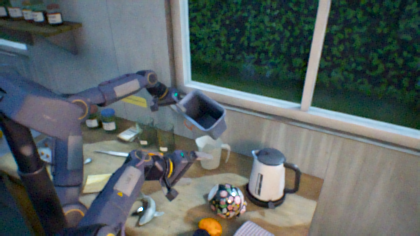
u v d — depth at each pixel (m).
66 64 1.954
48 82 2.144
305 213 1.290
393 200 1.365
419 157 1.220
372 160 1.320
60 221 0.667
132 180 0.665
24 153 0.558
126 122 1.901
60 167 0.908
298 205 1.328
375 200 1.408
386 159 1.289
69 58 1.911
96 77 1.880
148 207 1.263
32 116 0.486
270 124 1.468
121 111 1.929
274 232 1.207
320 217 1.607
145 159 0.757
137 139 1.744
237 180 1.458
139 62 1.659
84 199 1.348
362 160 1.342
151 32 1.525
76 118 0.542
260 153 1.284
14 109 0.470
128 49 1.650
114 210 0.557
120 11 1.550
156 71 1.634
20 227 2.293
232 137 1.616
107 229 0.490
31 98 0.478
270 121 1.459
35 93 0.488
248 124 1.527
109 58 1.749
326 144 1.384
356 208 1.477
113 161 1.575
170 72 1.603
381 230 1.472
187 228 1.220
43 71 2.109
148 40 1.558
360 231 1.533
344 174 1.417
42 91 0.517
